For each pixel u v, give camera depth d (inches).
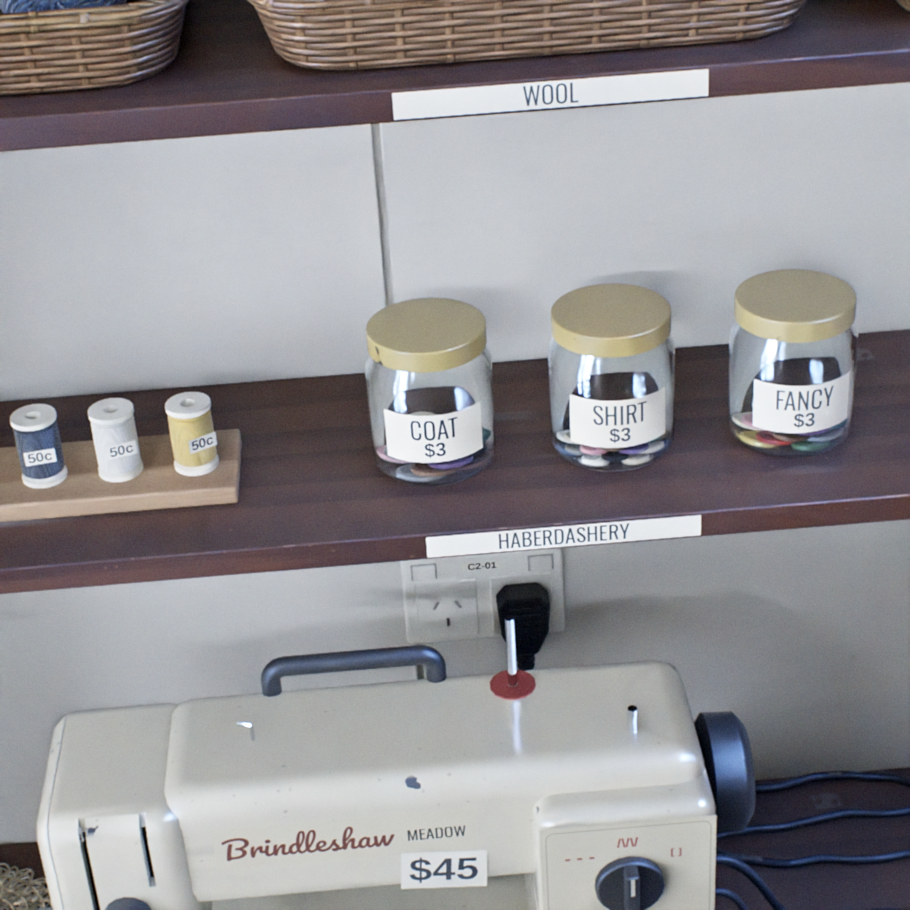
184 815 41.64
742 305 43.42
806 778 57.20
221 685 54.56
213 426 47.26
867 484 43.34
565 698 43.70
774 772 57.69
